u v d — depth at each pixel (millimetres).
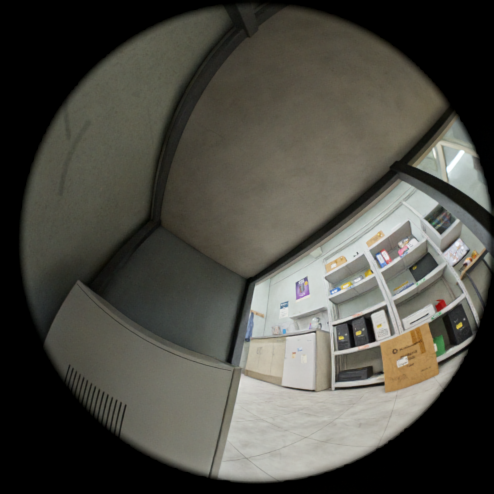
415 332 433
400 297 949
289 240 495
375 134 198
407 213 1409
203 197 431
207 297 521
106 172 168
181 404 101
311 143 272
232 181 381
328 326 1838
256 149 309
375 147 222
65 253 107
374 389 449
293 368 1302
